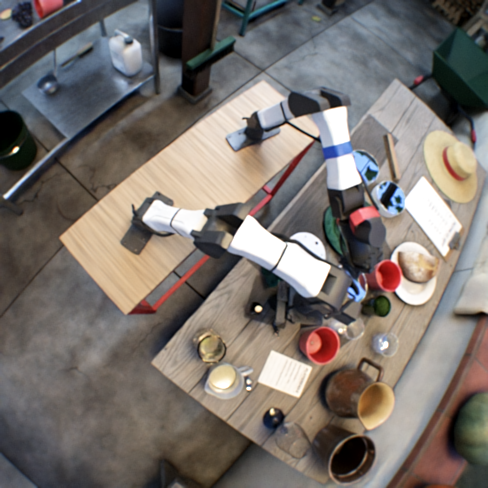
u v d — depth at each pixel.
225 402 0.812
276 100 1.064
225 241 0.497
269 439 0.805
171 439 1.394
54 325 1.424
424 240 1.073
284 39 2.212
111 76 1.601
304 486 0.883
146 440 1.368
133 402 1.409
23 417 1.261
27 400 1.291
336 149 0.610
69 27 0.929
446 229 1.106
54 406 1.317
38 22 0.865
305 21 2.339
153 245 0.858
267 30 2.208
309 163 1.932
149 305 1.423
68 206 1.586
